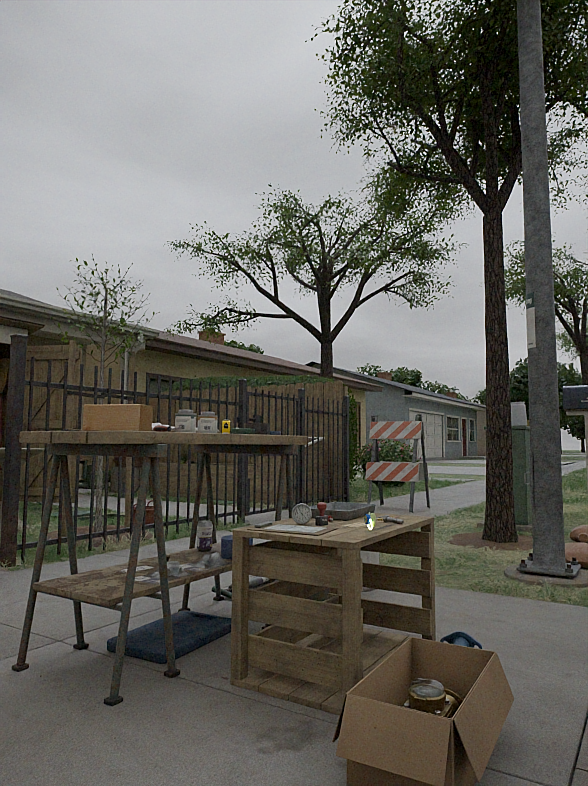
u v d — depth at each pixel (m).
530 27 3.456
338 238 12.427
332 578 1.619
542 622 2.348
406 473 6.270
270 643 1.710
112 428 1.865
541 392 3.243
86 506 6.553
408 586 2.082
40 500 6.416
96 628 2.246
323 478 6.551
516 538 4.320
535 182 3.362
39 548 1.903
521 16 3.498
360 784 1.175
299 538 1.642
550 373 3.244
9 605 2.548
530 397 3.302
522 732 1.445
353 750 1.139
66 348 6.536
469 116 5.064
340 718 1.217
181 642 1.991
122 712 1.542
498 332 4.436
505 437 4.378
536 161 3.371
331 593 2.255
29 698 1.621
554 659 1.941
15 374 3.430
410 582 2.079
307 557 1.668
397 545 2.117
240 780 1.233
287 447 2.376
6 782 1.217
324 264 10.012
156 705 1.586
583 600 2.736
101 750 1.349
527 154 3.404
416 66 4.527
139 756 1.325
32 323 6.621
